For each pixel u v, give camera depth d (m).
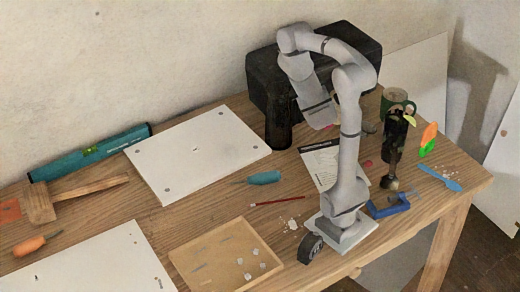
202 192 1.576
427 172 1.596
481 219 2.428
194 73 1.785
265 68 1.692
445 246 1.775
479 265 2.246
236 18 1.746
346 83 1.129
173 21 1.630
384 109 1.733
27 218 1.516
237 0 1.707
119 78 1.643
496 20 2.163
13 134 1.548
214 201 1.550
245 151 1.666
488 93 2.365
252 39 1.831
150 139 1.717
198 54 1.750
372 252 1.412
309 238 1.363
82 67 1.553
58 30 1.445
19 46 1.407
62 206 1.547
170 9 1.600
